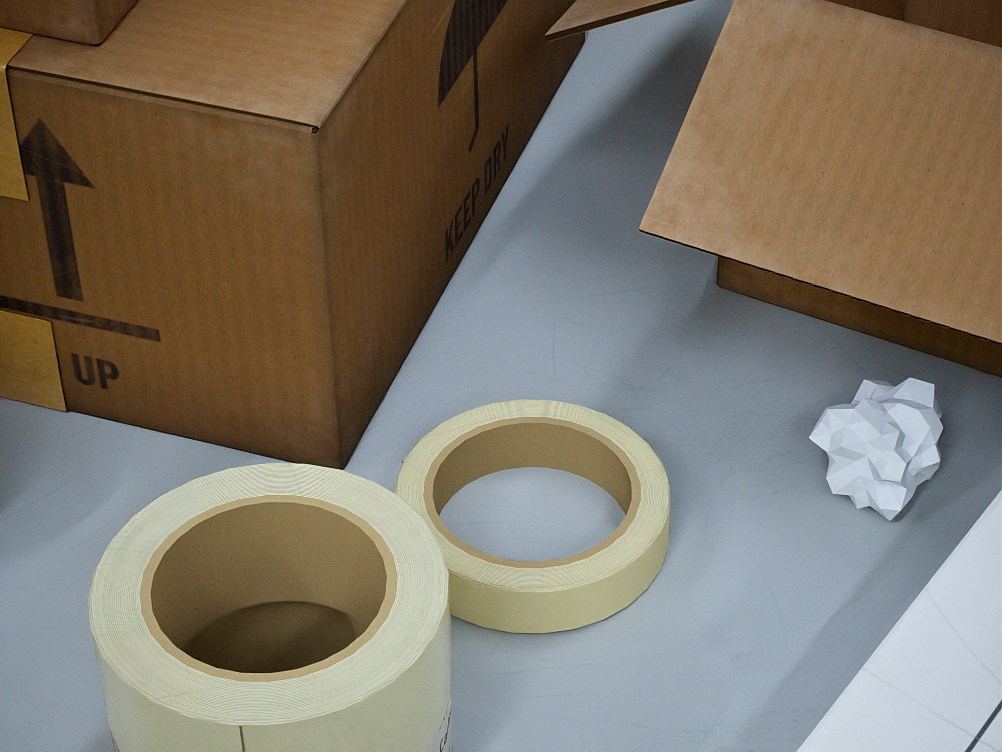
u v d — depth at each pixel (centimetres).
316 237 84.1
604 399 95.2
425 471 88.6
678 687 83.4
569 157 108.0
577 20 97.0
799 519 89.8
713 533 89.3
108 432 94.0
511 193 105.9
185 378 91.1
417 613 73.2
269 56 84.0
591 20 96.1
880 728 75.3
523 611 84.6
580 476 91.8
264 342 88.4
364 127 85.7
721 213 87.4
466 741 81.7
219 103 81.8
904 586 87.1
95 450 93.2
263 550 78.5
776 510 90.2
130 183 85.3
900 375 96.2
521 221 104.3
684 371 96.5
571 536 89.3
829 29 88.4
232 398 91.0
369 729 71.8
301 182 82.5
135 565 75.0
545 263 102.0
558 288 100.7
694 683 83.6
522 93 105.6
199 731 70.6
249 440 92.3
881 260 85.1
